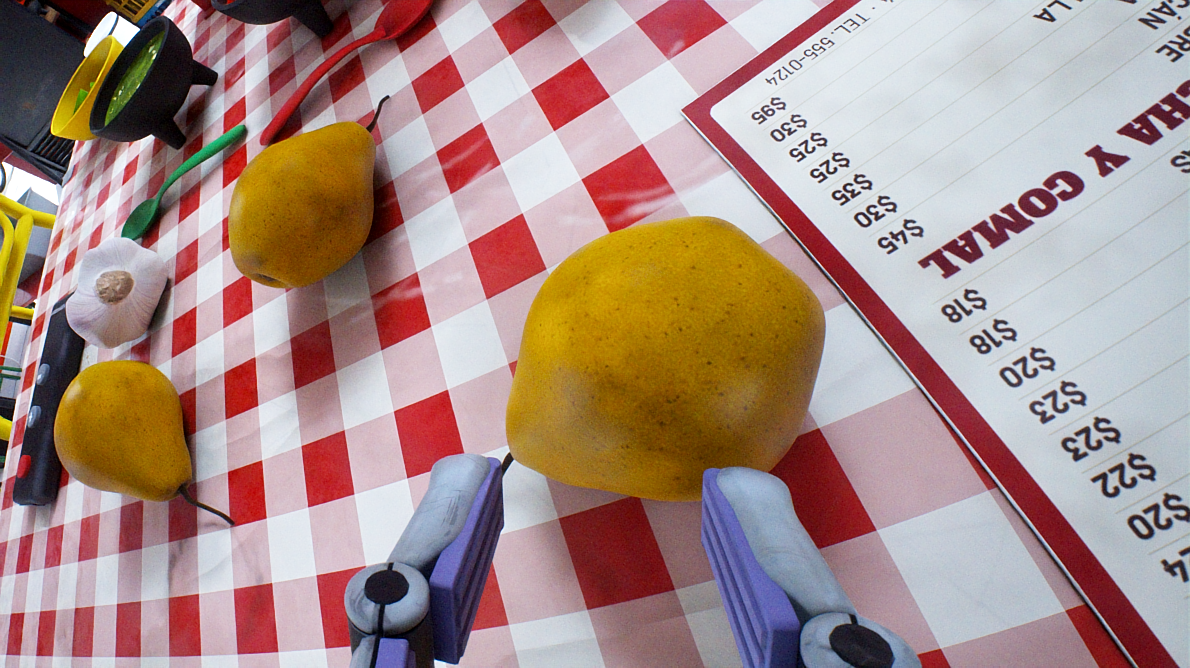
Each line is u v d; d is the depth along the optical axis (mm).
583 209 179
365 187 215
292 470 207
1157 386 72
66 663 240
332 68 319
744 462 87
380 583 65
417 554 71
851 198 125
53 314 399
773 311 89
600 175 180
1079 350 83
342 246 205
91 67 579
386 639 56
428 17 281
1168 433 68
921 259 109
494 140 217
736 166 149
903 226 115
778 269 93
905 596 86
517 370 128
